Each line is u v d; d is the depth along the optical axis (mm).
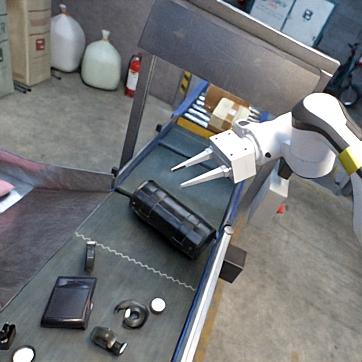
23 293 819
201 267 1104
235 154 616
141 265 1016
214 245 1210
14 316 774
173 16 872
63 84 3050
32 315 790
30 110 2579
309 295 2283
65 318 777
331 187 3642
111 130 2809
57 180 1234
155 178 1354
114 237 1054
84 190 1229
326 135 522
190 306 978
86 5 3171
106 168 2428
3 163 1254
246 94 906
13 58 2661
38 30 2593
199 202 1351
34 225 1068
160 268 1036
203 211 1319
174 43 887
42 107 2668
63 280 851
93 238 1020
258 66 888
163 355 842
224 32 874
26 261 919
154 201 1061
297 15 5296
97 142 2613
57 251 987
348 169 494
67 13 2970
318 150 581
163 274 1024
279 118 680
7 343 697
